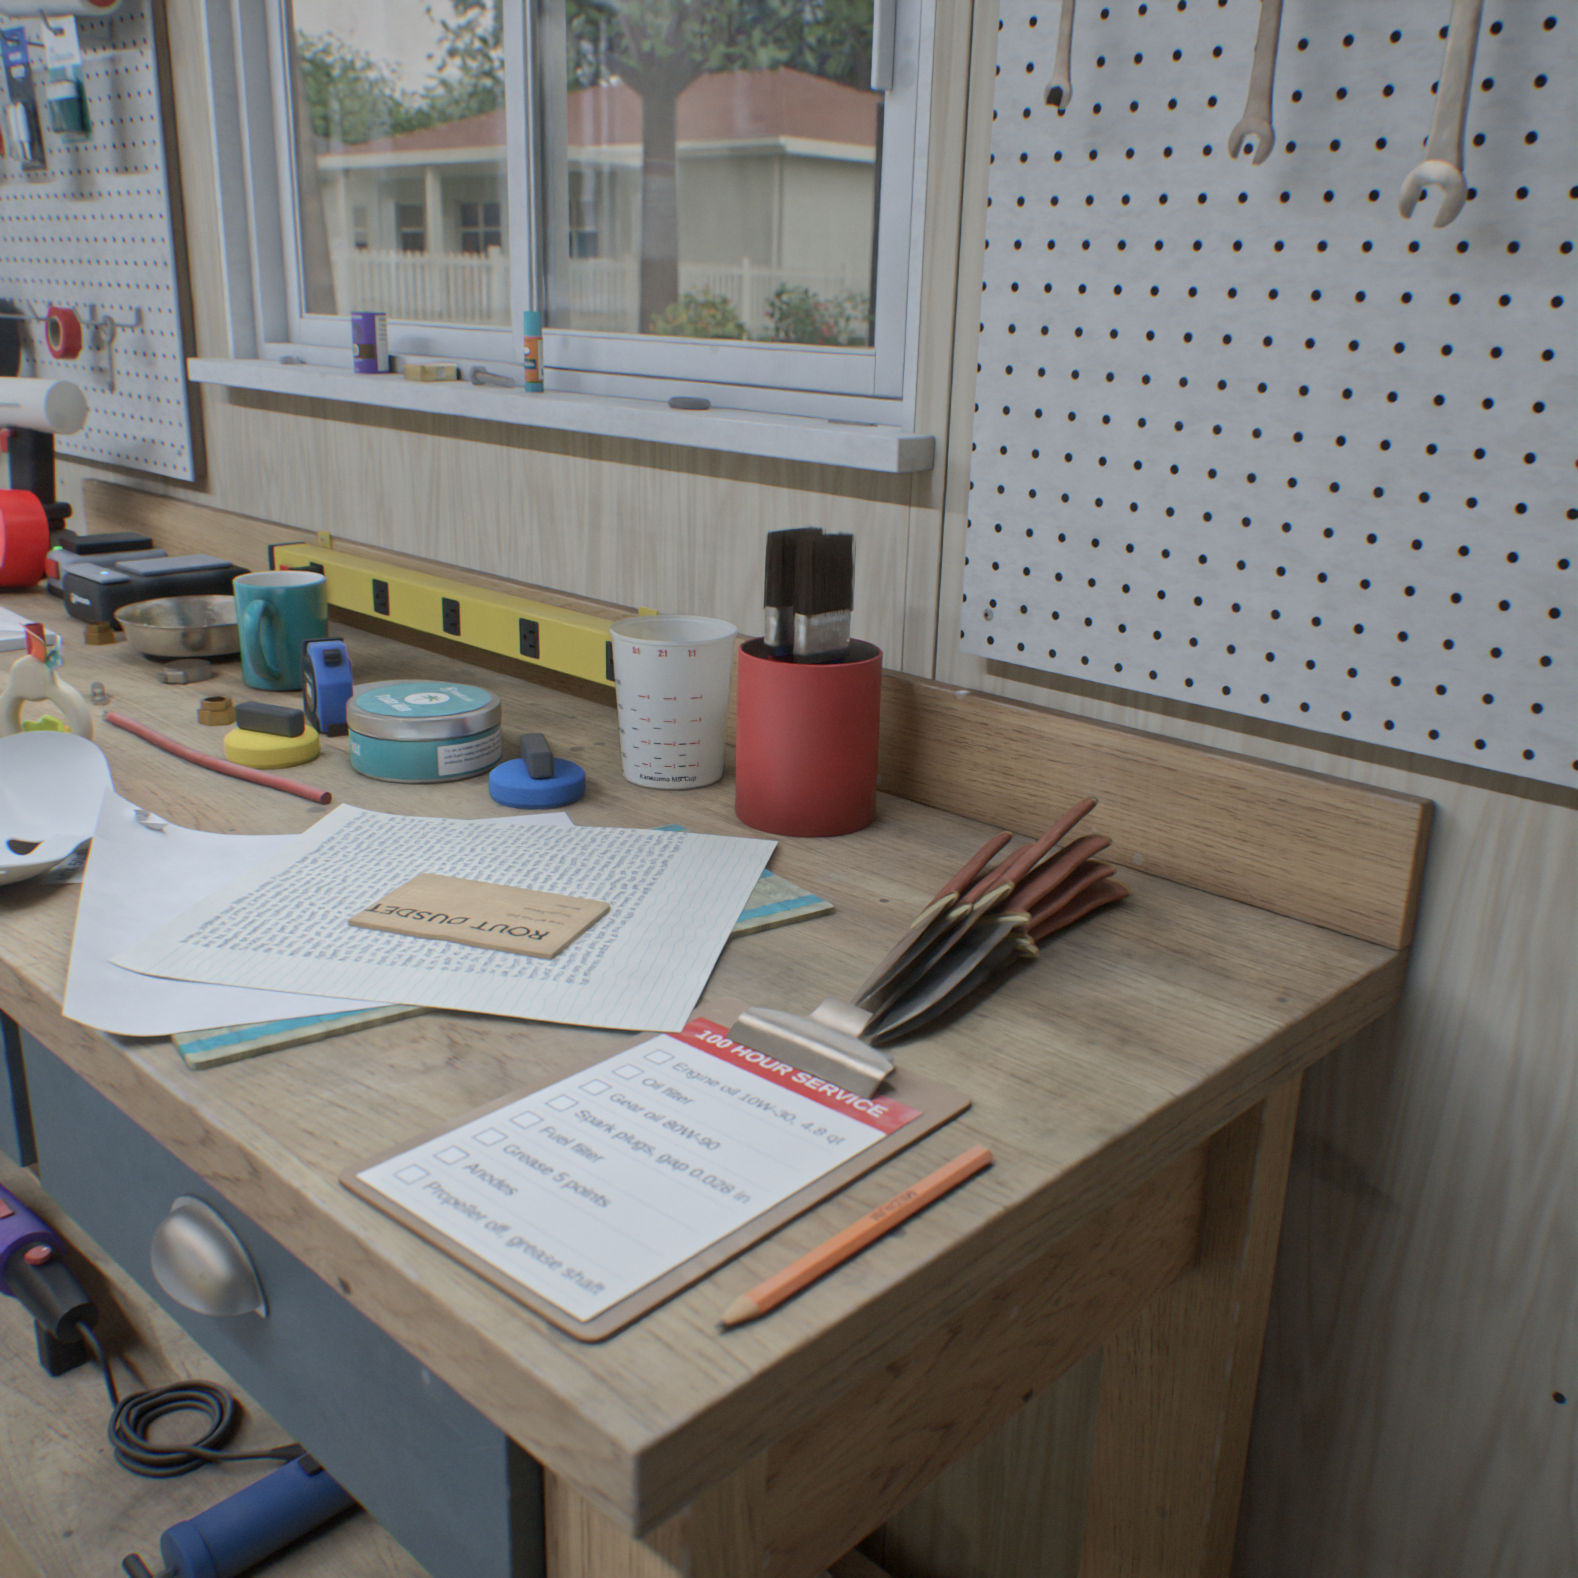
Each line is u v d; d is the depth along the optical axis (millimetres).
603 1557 627
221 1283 772
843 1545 727
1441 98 747
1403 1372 980
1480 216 785
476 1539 668
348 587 1555
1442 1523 983
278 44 1651
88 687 1385
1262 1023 809
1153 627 966
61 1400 1453
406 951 852
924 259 1058
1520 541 804
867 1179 657
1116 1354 1009
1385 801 889
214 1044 746
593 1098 708
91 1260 1659
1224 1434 967
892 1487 747
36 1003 820
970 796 1102
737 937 896
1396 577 853
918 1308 606
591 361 1373
